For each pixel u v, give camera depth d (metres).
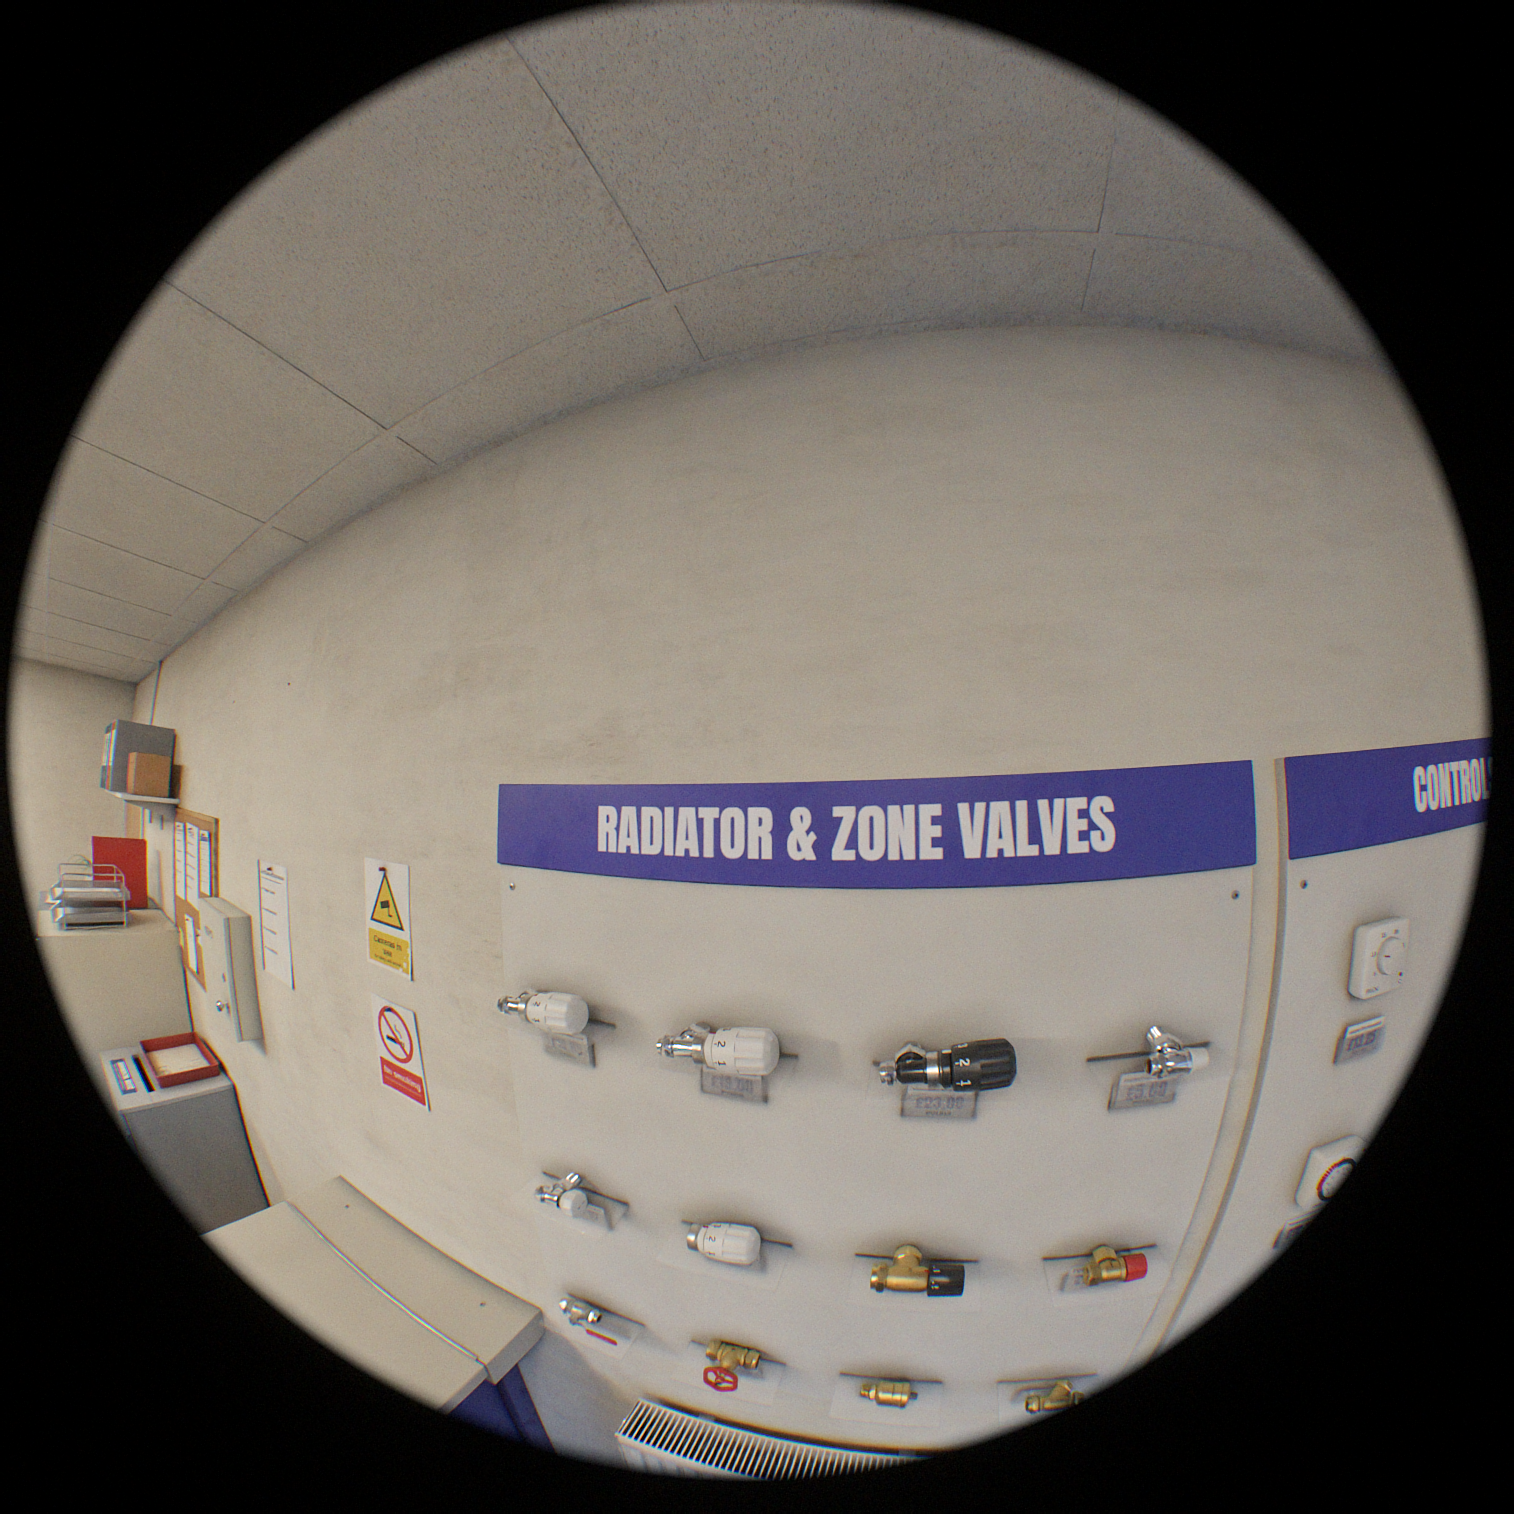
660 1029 0.536
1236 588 0.417
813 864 0.508
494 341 0.576
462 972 0.662
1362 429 0.343
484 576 0.758
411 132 0.237
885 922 0.482
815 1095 0.472
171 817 1.258
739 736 0.578
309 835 0.851
